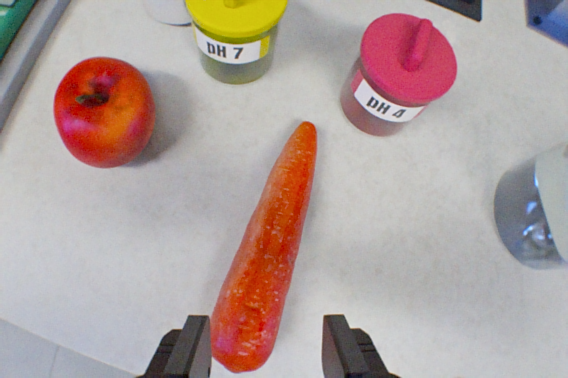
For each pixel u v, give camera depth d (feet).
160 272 0.741
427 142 0.897
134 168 0.791
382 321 0.769
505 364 0.771
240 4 0.671
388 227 0.826
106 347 0.686
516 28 1.057
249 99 0.868
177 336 0.367
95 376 2.778
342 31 0.955
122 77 0.661
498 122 0.944
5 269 0.696
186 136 0.825
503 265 0.836
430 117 0.917
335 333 0.357
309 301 0.763
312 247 0.794
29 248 0.715
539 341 0.795
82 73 0.641
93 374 2.780
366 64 0.677
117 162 0.694
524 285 0.829
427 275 0.807
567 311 0.825
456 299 0.800
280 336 0.737
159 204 0.778
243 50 0.723
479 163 0.901
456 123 0.923
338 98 0.897
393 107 0.720
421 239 0.828
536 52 1.042
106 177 0.778
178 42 0.887
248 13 0.667
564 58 1.058
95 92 0.659
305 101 0.884
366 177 0.851
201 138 0.828
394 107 0.719
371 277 0.792
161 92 0.846
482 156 0.908
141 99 0.671
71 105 0.622
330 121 0.878
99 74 0.652
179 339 0.338
